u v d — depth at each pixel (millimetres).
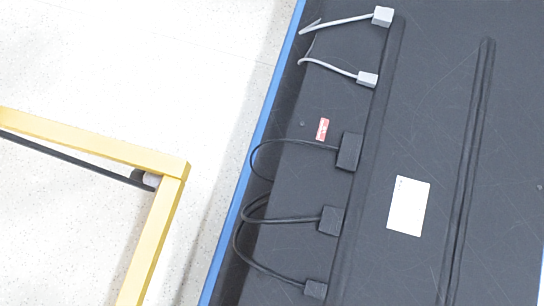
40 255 951
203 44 1087
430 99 738
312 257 668
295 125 723
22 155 1008
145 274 786
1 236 961
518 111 734
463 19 778
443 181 702
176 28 1098
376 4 784
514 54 762
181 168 827
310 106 732
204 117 1037
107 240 961
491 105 736
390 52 760
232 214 791
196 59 1076
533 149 717
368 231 680
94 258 951
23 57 1072
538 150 717
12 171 998
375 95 736
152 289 936
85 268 945
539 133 725
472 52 762
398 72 750
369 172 701
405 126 725
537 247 676
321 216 681
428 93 741
